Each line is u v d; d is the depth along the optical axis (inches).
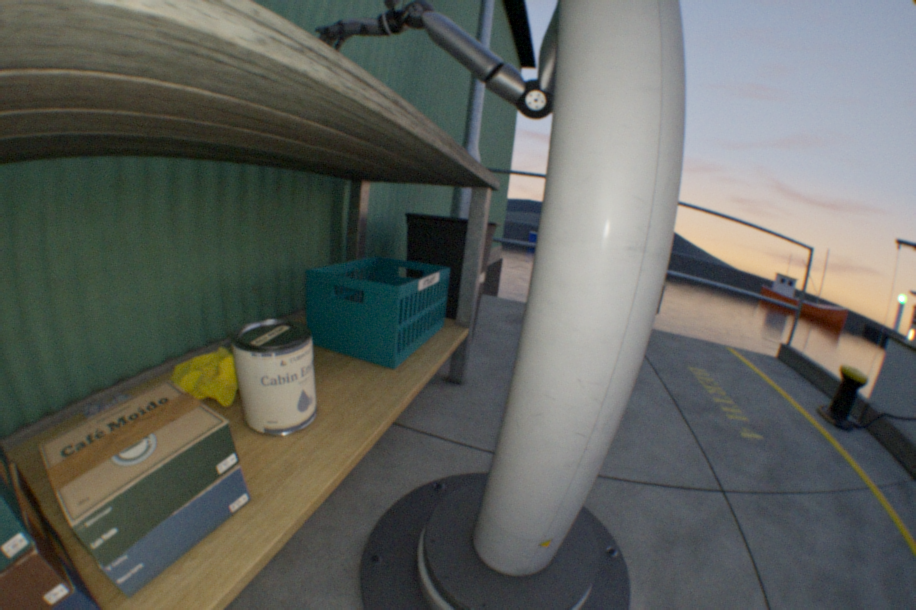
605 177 9.64
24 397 9.40
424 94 67.09
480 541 16.91
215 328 30.99
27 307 9.94
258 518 13.17
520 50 158.07
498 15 107.40
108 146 12.07
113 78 4.83
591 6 8.05
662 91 8.17
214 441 11.97
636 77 8.17
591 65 8.88
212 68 6.72
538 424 12.89
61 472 5.69
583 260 10.70
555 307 11.77
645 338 11.38
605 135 9.26
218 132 14.84
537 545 14.52
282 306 41.74
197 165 24.00
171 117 10.53
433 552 17.05
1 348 7.49
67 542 5.58
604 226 10.04
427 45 60.94
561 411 12.17
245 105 10.90
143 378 21.75
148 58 4.73
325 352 33.67
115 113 7.55
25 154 6.13
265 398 18.77
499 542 15.42
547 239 11.98
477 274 44.93
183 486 10.00
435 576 15.39
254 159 26.35
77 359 15.08
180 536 9.38
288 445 19.23
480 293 67.32
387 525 22.20
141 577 6.69
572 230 10.82
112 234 17.13
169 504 9.10
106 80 4.71
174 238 23.96
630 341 10.97
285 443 19.34
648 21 7.28
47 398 11.83
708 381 58.04
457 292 56.80
